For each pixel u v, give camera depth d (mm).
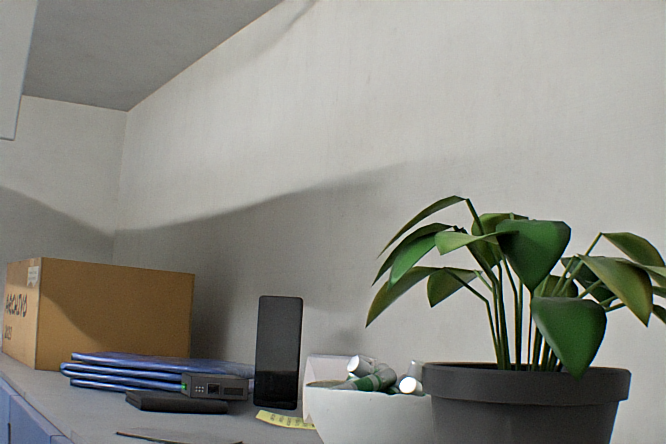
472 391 412
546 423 401
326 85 1309
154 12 1577
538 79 879
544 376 397
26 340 1383
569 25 842
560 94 847
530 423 402
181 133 1915
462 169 982
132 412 892
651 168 727
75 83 2103
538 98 877
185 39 1739
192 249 1751
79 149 2313
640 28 751
